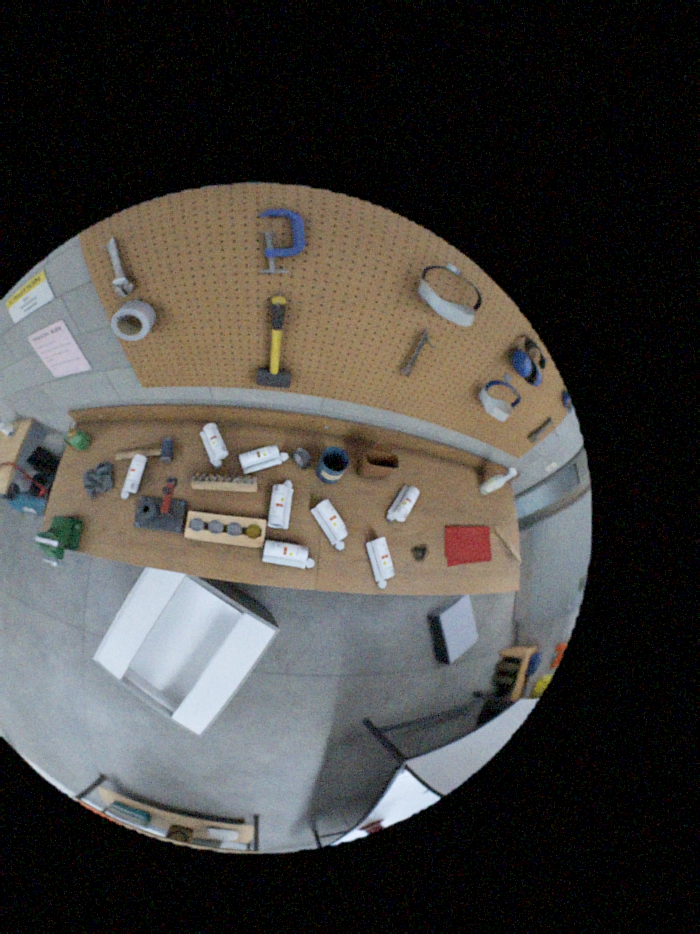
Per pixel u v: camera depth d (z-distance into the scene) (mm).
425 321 435
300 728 1494
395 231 193
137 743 1423
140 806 990
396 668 1594
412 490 937
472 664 1539
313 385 791
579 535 713
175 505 965
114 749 1379
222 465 1017
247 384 828
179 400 975
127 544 940
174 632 1049
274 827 1095
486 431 746
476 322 345
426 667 1577
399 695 1529
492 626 1616
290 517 963
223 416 1030
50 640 1627
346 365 677
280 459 996
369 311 470
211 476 957
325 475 938
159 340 641
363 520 959
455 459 1010
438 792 303
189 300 502
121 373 808
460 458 989
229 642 943
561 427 432
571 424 328
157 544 940
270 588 1769
